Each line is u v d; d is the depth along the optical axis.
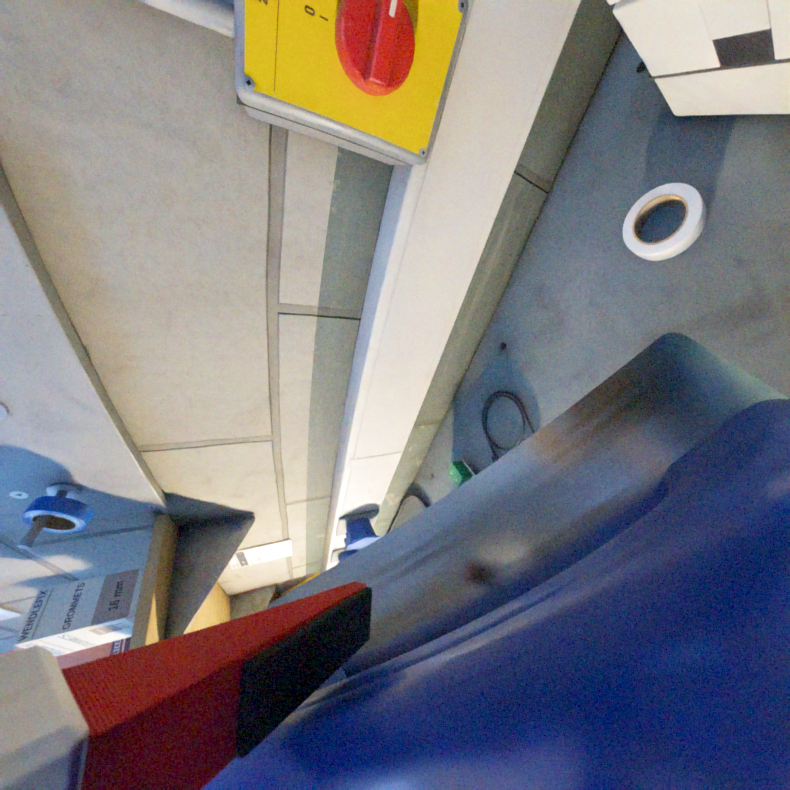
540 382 0.326
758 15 0.089
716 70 0.123
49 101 0.118
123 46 0.118
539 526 0.084
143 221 0.174
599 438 0.086
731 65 0.116
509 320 0.363
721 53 0.113
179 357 0.251
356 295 0.291
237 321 0.255
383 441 0.407
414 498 0.639
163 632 0.310
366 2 0.100
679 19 0.106
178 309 0.224
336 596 0.052
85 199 0.152
